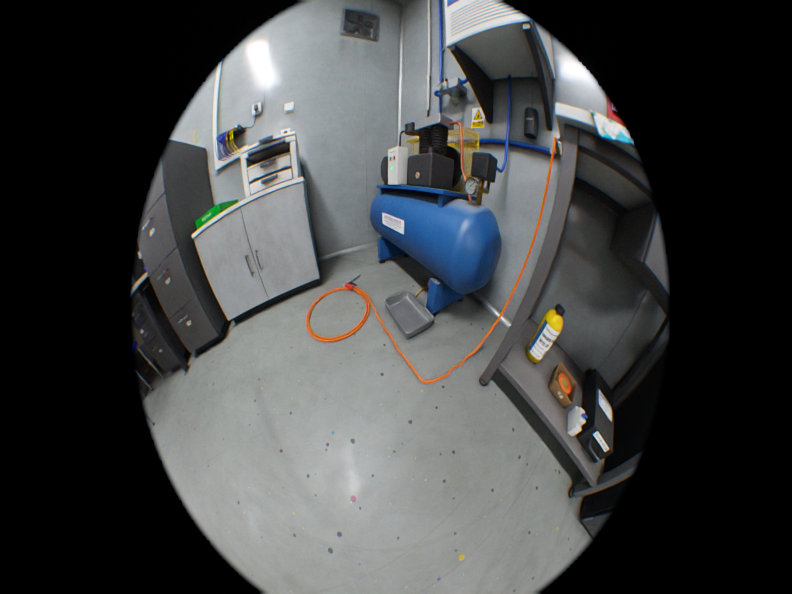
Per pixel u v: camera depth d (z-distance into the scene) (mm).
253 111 326
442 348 733
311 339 736
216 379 419
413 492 324
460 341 763
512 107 331
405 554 175
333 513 248
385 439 448
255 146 390
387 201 964
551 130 238
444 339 773
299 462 339
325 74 478
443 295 833
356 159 1116
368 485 334
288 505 217
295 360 635
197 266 367
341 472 351
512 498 244
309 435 417
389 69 658
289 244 791
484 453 389
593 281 307
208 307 477
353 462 382
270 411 436
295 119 615
